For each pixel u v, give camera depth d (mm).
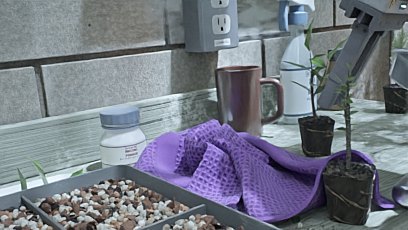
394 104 794
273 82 680
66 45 626
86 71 650
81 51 640
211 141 540
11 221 336
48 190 381
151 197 356
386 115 792
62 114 638
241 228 290
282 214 407
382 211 431
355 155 441
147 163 514
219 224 301
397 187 430
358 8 495
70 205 359
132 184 390
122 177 417
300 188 488
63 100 636
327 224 413
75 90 644
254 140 565
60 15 616
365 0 488
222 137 530
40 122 590
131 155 579
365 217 405
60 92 632
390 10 486
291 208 435
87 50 645
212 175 475
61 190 387
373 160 572
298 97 759
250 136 575
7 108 593
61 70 628
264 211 411
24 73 600
